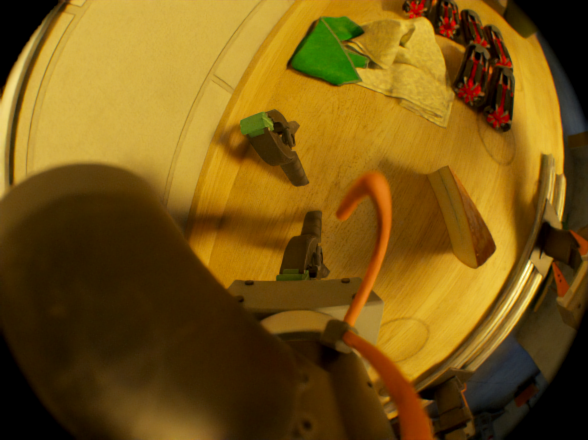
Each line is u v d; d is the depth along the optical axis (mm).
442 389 163
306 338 60
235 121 256
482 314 180
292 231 309
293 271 160
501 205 164
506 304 134
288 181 302
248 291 97
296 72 273
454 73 162
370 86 230
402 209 243
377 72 220
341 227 280
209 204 304
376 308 75
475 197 189
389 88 216
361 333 75
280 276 158
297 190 299
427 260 232
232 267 365
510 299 129
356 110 249
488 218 179
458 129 187
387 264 258
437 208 220
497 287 167
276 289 101
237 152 303
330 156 274
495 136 151
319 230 244
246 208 336
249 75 222
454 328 208
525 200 130
